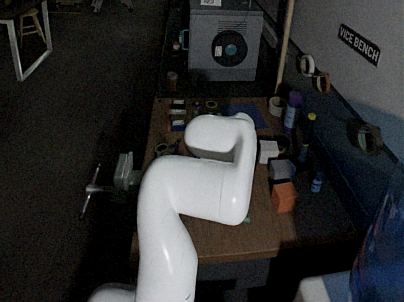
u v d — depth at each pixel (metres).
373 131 0.786
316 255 0.826
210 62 1.575
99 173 1.770
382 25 0.817
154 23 4.587
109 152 1.952
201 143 0.492
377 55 0.830
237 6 1.579
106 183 1.702
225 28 1.524
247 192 0.386
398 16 0.753
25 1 2.951
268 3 1.952
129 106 2.487
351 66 0.964
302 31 1.384
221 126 0.502
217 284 0.812
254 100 1.444
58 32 3.935
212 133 0.495
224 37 1.454
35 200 1.531
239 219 0.370
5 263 1.199
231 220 0.367
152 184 0.385
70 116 2.279
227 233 0.775
